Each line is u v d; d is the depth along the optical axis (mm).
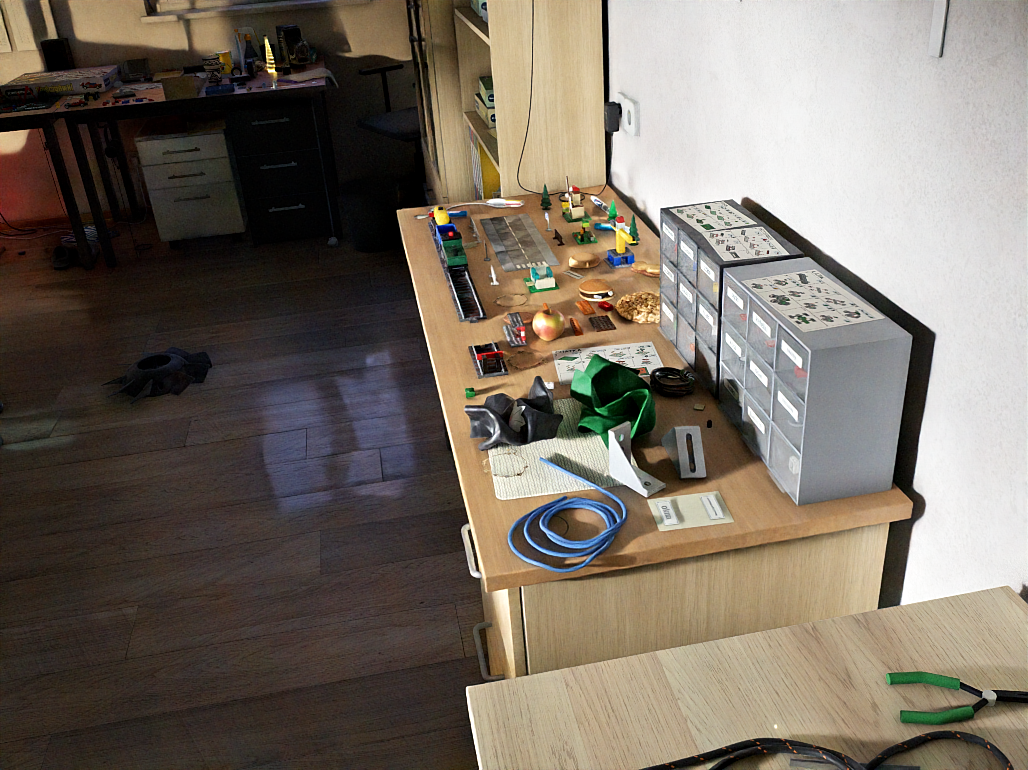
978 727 953
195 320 3929
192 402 3298
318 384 3356
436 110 3358
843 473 1315
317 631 2247
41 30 4792
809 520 1298
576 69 2571
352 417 3133
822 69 1438
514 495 1389
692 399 1607
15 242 4998
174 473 2902
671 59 2094
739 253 1524
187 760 1937
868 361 1238
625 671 1050
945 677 998
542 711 1008
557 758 954
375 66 5180
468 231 2434
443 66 3295
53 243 4942
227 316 3945
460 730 1959
